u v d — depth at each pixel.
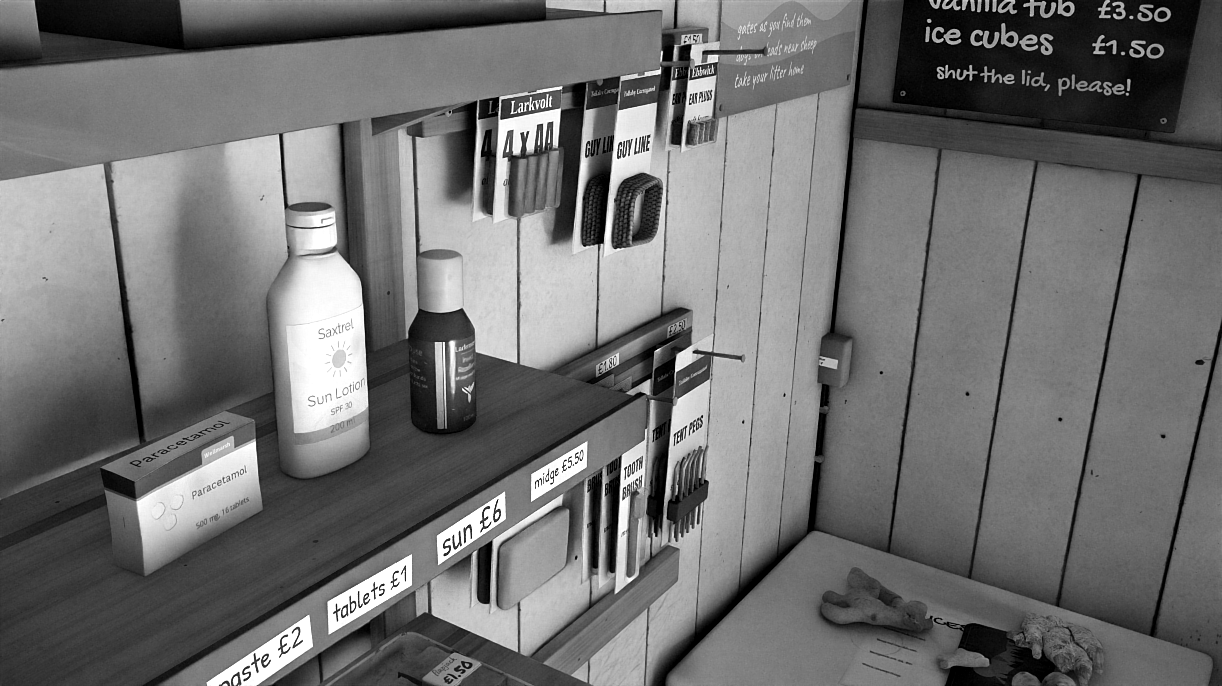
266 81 0.485
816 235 1.720
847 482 1.927
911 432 1.836
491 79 0.609
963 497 1.818
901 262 1.764
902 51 1.635
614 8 1.137
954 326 1.747
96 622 0.555
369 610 0.619
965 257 1.707
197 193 0.767
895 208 1.745
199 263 0.780
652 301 1.332
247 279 0.819
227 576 0.597
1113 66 1.490
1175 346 1.580
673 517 1.326
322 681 0.985
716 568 1.669
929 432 1.819
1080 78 1.516
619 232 1.085
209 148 0.767
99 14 0.516
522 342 1.126
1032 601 1.725
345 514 0.662
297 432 0.687
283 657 0.569
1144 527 1.674
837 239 1.798
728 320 1.520
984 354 1.733
